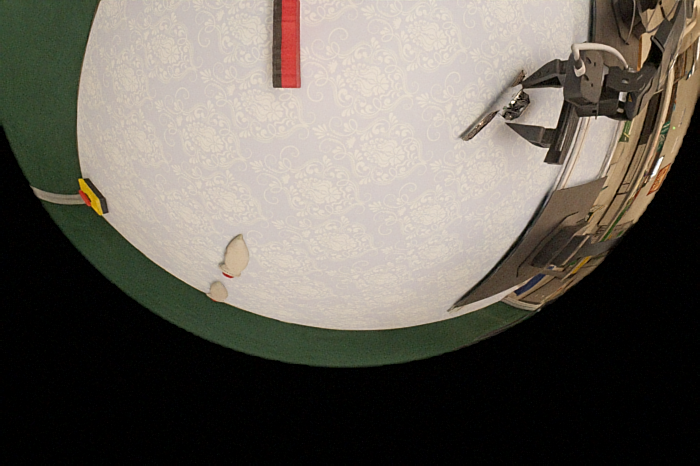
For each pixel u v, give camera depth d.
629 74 0.136
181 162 0.286
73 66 0.272
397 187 0.303
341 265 0.250
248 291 0.195
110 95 0.296
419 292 0.215
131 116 0.294
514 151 0.321
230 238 0.250
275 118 0.323
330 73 0.345
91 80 0.295
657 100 0.768
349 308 0.195
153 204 0.245
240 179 0.291
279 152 0.309
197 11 0.355
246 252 0.230
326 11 0.369
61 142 0.168
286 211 0.281
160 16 0.347
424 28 0.371
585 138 0.294
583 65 0.147
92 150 0.246
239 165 0.297
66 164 0.149
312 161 0.309
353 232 0.276
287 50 0.297
